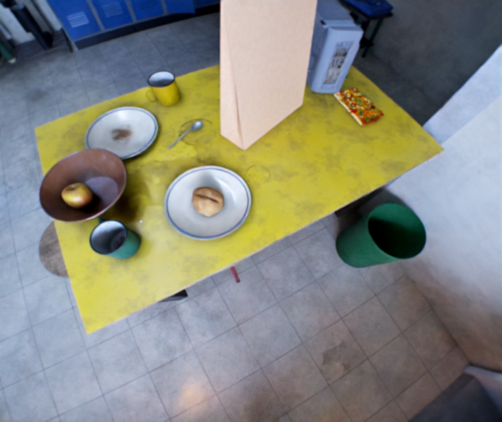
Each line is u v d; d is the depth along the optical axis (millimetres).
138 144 682
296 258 1300
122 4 1863
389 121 763
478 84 583
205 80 813
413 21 1661
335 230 1374
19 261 1234
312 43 706
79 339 1093
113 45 2059
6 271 1208
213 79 816
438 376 1063
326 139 719
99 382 1020
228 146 695
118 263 546
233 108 594
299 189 643
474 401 946
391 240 1201
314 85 774
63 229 575
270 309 1188
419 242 983
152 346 1098
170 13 2119
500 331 856
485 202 721
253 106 583
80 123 719
